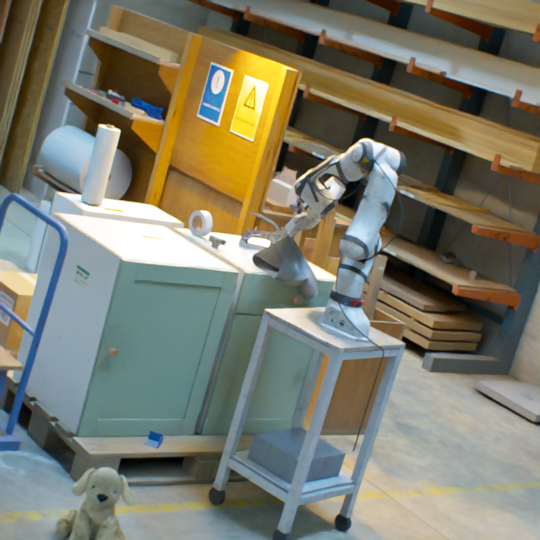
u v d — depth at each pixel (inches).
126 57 281.71
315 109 387.43
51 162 276.15
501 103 329.04
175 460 199.21
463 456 243.76
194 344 189.89
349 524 189.94
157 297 182.26
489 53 327.36
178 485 189.85
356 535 190.89
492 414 279.08
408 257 312.99
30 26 339.43
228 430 200.46
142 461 194.91
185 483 191.06
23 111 356.55
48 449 188.91
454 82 323.95
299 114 393.28
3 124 345.36
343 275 178.81
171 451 187.11
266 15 364.63
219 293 189.04
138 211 241.00
